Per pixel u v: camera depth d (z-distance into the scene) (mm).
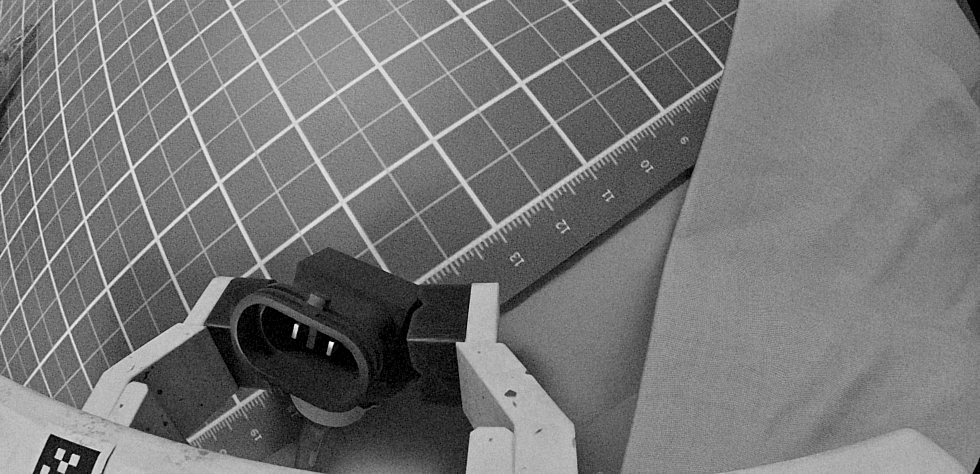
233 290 89
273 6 121
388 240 110
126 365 69
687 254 107
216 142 115
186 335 77
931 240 102
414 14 118
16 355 109
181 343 76
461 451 105
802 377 84
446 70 115
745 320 94
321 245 110
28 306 112
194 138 116
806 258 104
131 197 115
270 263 110
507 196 110
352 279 87
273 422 105
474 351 75
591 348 108
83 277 112
